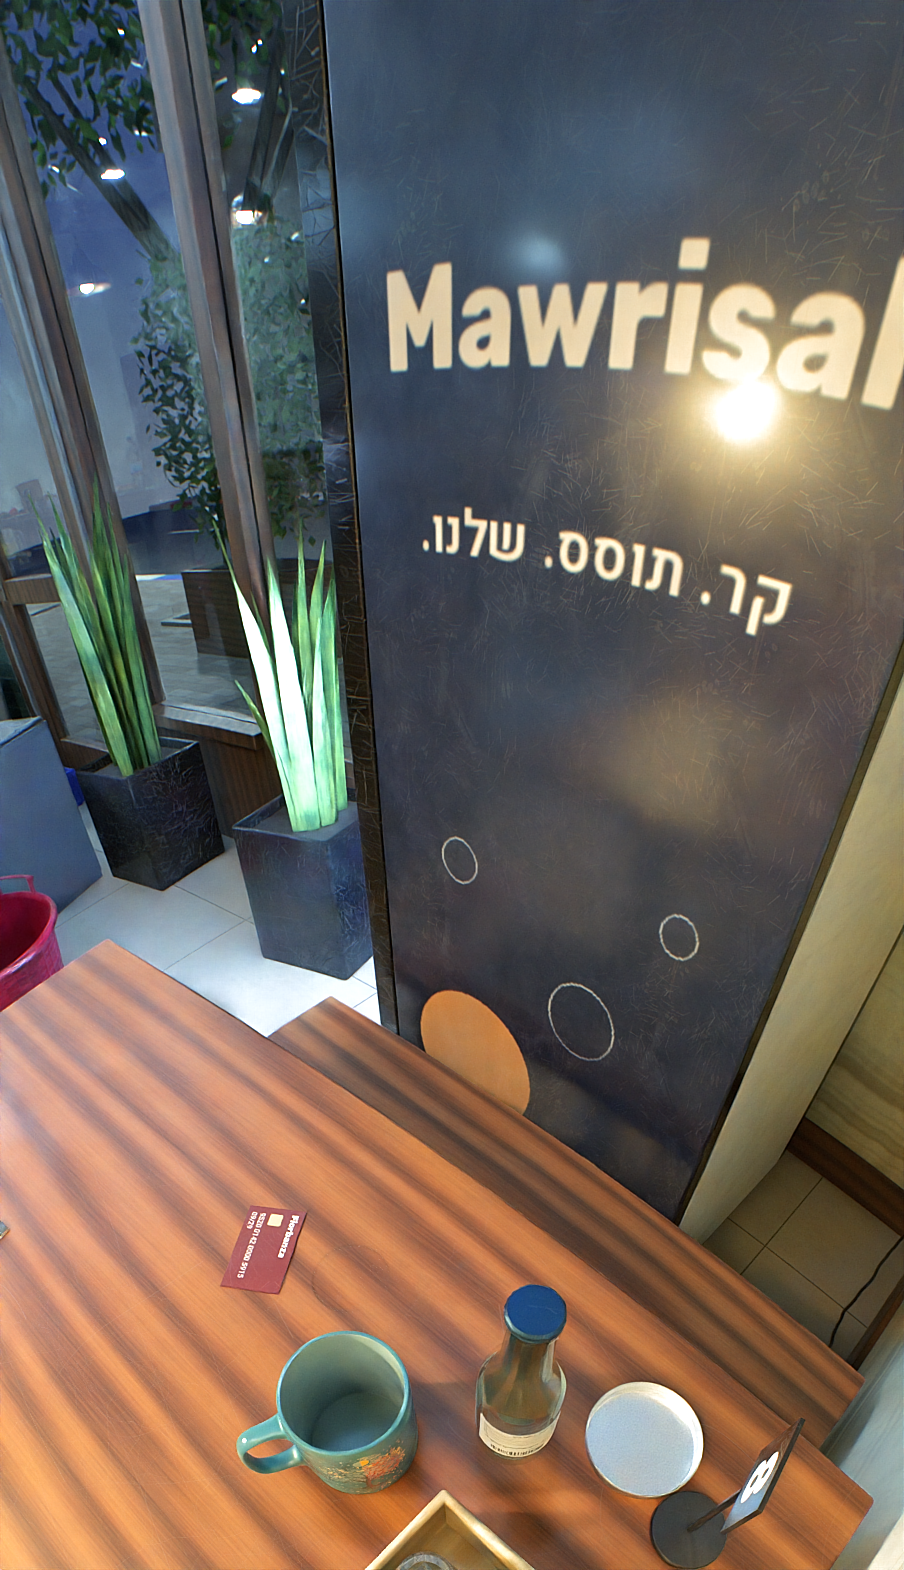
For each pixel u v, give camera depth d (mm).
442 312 239
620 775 575
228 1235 623
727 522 314
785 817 507
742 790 512
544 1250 620
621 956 769
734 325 187
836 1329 1430
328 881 1489
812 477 254
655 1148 992
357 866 1530
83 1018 731
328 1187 641
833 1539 537
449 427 330
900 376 173
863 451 223
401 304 241
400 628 551
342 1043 1096
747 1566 531
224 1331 591
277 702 1140
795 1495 549
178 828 1846
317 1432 558
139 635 1497
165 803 1743
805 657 377
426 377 293
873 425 206
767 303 168
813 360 187
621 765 565
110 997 743
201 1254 617
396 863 875
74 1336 589
